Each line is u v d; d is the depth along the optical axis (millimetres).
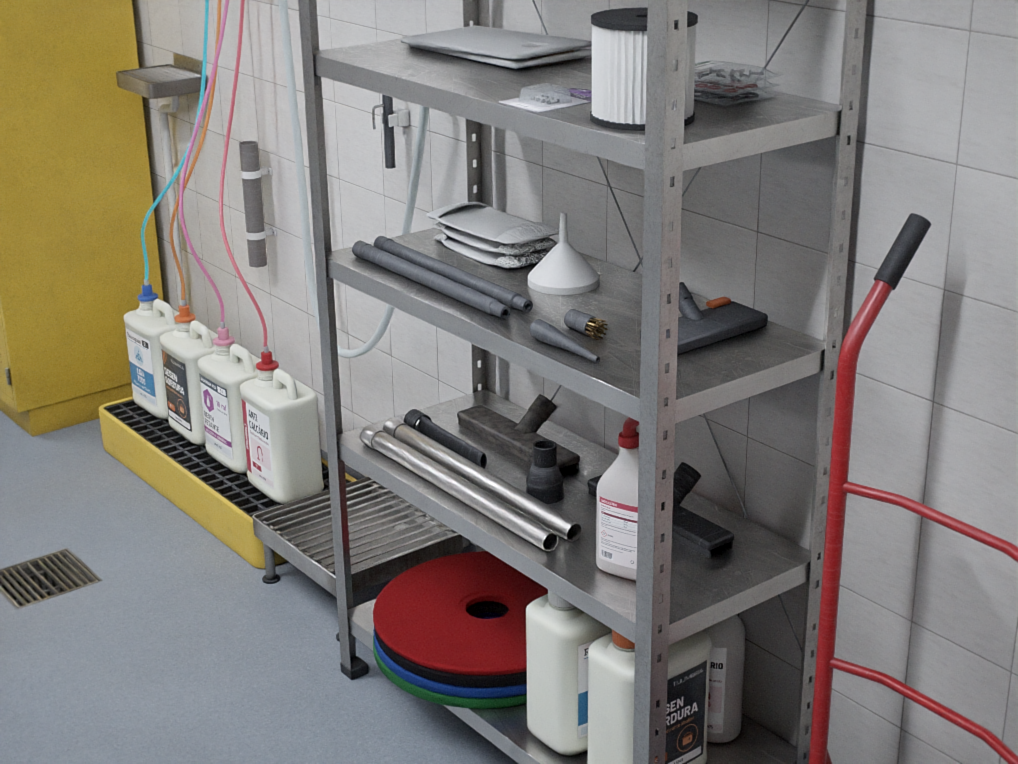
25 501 3825
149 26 4004
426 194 3162
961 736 2353
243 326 3996
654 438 2127
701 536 2464
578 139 2109
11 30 3821
